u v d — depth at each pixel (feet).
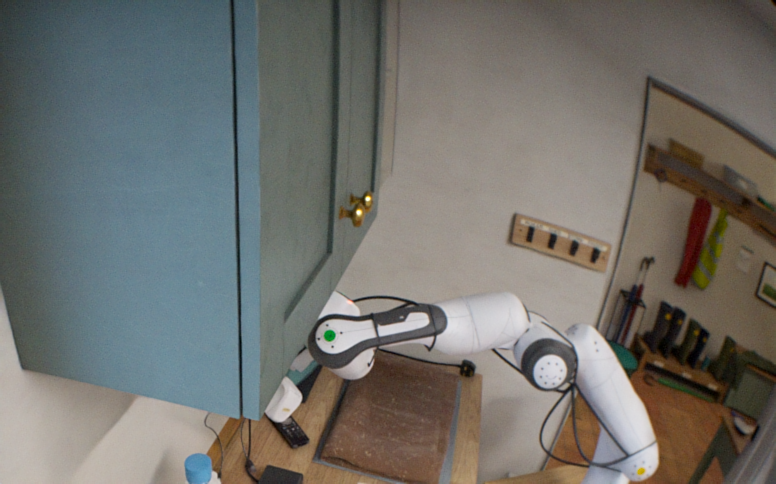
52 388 2.279
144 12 0.969
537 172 3.681
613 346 9.397
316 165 1.740
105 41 1.053
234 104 1.103
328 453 4.261
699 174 7.495
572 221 3.812
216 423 4.374
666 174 8.042
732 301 8.888
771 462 3.903
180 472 3.921
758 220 7.011
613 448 3.075
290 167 1.484
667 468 8.247
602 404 2.976
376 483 4.161
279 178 1.343
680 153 7.234
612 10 2.210
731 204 7.331
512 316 2.879
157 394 1.845
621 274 10.427
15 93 1.229
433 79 3.523
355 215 2.097
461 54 3.246
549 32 2.711
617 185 3.354
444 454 4.223
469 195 4.134
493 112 3.498
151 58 1.060
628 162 3.151
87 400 2.568
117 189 1.366
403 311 3.020
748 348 9.275
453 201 4.242
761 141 2.061
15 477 2.182
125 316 1.669
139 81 1.116
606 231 3.693
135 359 1.776
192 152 1.219
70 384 2.400
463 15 2.966
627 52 2.433
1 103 1.265
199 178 1.264
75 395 2.461
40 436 2.284
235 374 1.658
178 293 1.537
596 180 3.437
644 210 9.030
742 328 9.097
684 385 10.259
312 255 1.988
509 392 5.274
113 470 2.988
